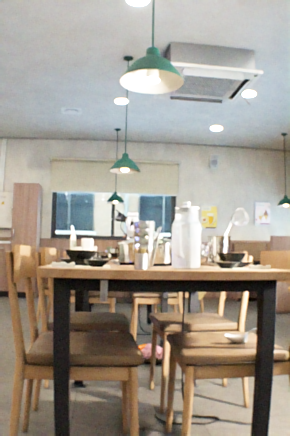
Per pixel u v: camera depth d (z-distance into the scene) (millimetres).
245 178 8009
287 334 4123
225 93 4619
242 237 7919
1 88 5207
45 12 3439
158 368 2890
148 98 5621
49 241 7556
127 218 2242
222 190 7945
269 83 4920
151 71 1989
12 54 4247
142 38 3949
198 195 7891
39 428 1751
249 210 7971
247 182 8007
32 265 1746
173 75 2067
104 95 5528
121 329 2023
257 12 3366
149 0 3265
